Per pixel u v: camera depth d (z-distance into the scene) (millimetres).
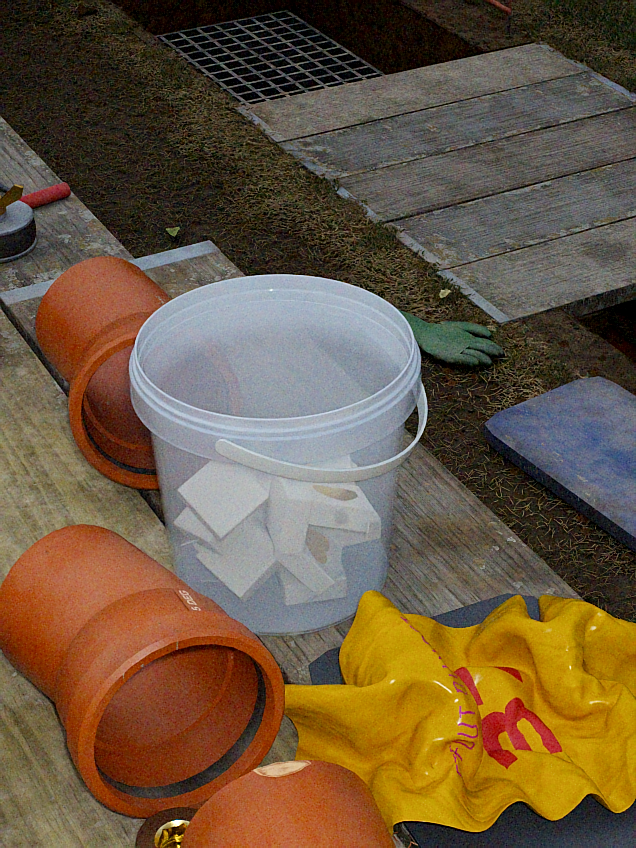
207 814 835
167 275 1554
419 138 3693
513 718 1026
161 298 1307
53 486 1271
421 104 3855
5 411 1360
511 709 1029
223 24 4920
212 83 3971
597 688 1031
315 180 3503
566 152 3621
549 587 1162
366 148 3650
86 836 974
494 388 2821
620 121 3760
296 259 3220
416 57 4456
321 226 3339
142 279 1329
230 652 1021
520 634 1045
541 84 3949
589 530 2479
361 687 985
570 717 1031
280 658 1103
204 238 3303
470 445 2677
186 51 4774
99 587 994
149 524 1229
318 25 4927
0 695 1076
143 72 4039
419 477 1275
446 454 2652
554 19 4309
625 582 2382
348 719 989
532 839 965
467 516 1233
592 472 2550
